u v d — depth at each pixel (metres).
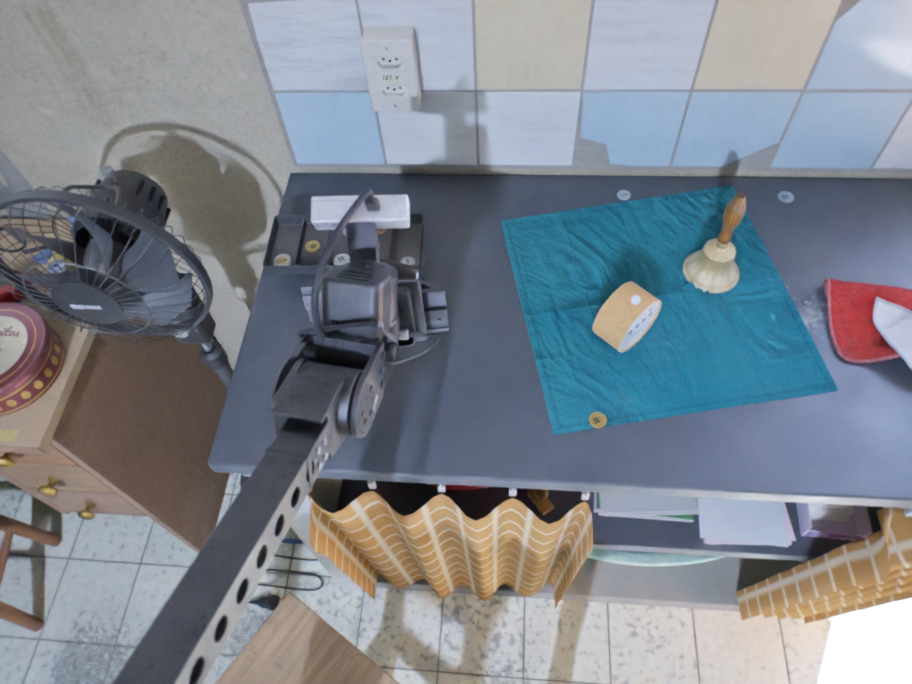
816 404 0.901
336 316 0.593
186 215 1.329
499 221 1.111
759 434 0.883
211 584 0.404
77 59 1.041
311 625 0.847
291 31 0.968
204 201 1.291
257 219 1.323
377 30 0.946
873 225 1.058
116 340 1.297
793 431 0.882
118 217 0.833
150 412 1.429
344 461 0.899
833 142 1.056
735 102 1.010
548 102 1.036
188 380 1.594
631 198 1.120
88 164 1.232
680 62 0.961
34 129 1.171
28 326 1.121
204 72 1.044
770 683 1.501
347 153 1.154
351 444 0.912
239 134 1.145
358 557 1.382
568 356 0.964
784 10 0.886
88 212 0.913
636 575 1.586
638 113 1.040
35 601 1.699
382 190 1.166
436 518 1.042
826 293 0.989
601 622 1.592
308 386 0.544
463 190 1.154
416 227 1.063
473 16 0.928
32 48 1.031
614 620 1.592
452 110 1.063
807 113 1.015
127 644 1.629
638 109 1.034
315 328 0.581
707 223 1.080
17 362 1.083
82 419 1.201
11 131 1.179
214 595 0.398
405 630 1.609
